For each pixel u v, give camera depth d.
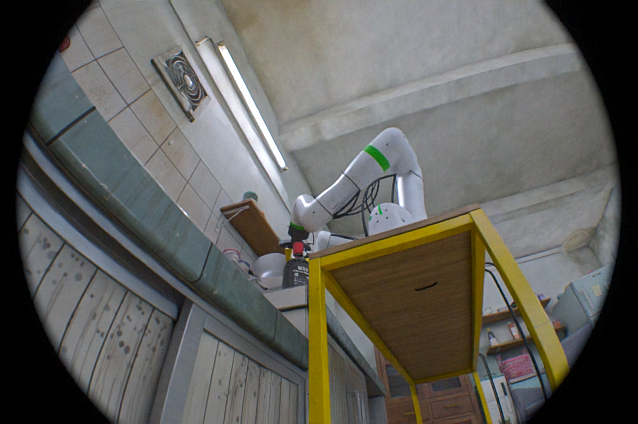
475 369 1.132
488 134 3.139
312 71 2.637
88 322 0.202
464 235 0.498
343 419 0.698
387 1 2.217
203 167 1.341
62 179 0.190
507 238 4.530
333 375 0.728
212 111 1.590
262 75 2.648
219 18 2.044
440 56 2.540
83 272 0.212
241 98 2.073
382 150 0.977
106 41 0.865
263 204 1.977
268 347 0.440
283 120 2.984
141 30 1.088
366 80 2.707
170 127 1.159
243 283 0.385
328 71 2.640
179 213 0.295
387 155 0.979
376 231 0.722
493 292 2.749
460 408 1.779
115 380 0.205
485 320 2.482
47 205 0.189
